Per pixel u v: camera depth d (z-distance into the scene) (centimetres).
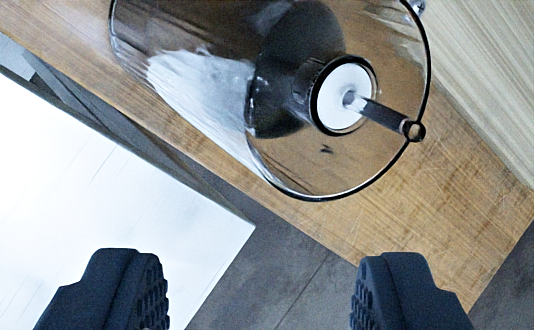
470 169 54.0
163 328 12.3
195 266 53.6
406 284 10.3
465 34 45.6
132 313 9.8
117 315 9.6
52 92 125.0
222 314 166.8
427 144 50.2
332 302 186.4
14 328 47.1
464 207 55.3
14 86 41.2
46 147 43.7
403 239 52.7
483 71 47.9
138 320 10.2
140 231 49.7
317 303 183.4
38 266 46.4
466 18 45.2
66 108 44.8
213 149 40.5
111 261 10.8
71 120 43.9
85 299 9.8
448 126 50.7
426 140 50.0
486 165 54.9
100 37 34.5
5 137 42.1
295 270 174.5
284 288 174.8
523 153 53.9
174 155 66.5
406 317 9.6
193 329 163.6
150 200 49.2
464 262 58.1
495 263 60.7
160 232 50.7
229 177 41.8
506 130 51.7
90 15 33.8
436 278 56.8
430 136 50.1
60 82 88.5
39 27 32.7
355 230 49.4
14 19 31.9
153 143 64.9
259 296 171.1
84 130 44.7
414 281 10.4
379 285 10.4
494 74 48.7
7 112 41.6
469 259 58.3
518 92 50.9
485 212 57.1
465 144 52.5
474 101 48.6
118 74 35.7
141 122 37.4
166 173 49.2
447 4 43.8
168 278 52.6
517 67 49.8
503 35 47.7
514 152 53.3
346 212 48.3
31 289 46.7
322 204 46.8
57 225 46.1
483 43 46.9
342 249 49.4
